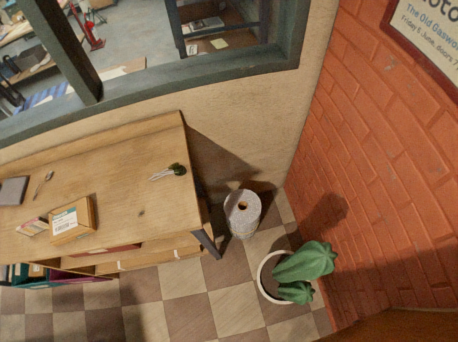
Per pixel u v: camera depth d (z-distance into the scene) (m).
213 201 1.554
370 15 0.449
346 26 0.549
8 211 0.672
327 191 0.955
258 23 1.008
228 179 1.325
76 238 0.614
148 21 3.151
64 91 1.081
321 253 0.478
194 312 1.257
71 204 0.643
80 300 1.281
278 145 1.141
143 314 1.250
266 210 1.573
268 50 0.717
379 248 0.643
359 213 0.733
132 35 2.950
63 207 0.638
